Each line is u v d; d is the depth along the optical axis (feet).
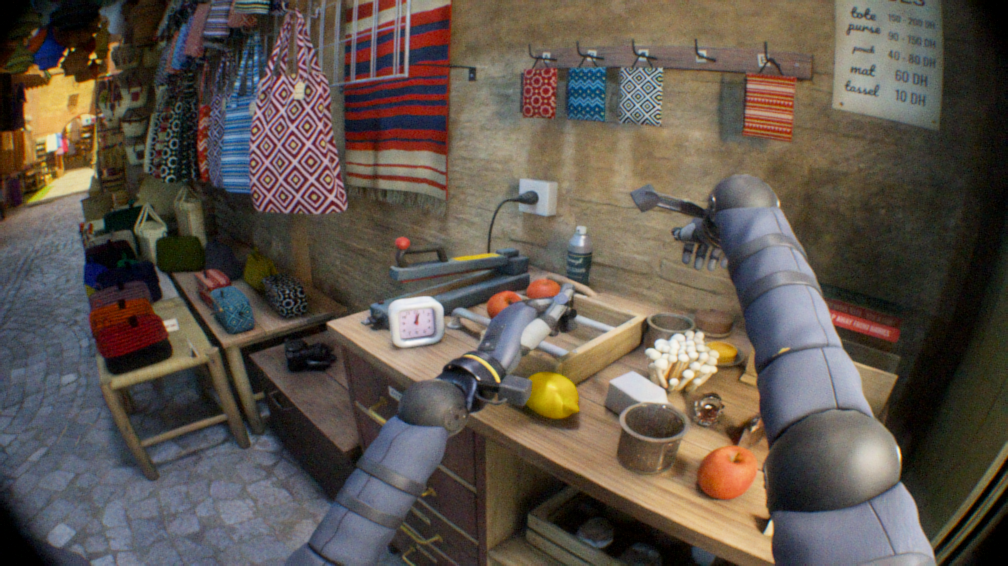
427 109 4.301
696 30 2.524
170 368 4.125
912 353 2.114
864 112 2.006
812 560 0.554
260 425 5.247
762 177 2.560
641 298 3.375
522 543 2.531
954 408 1.554
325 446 3.786
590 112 2.945
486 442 2.117
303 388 4.139
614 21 2.867
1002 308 1.296
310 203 4.296
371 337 2.678
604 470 1.676
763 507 1.410
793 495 0.739
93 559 2.763
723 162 2.693
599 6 2.897
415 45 4.169
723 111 2.593
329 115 4.118
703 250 2.257
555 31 3.208
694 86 2.656
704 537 1.333
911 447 2.127
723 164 2.698
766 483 0.817
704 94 2.632
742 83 2.252
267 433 5.305
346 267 6.322
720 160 2.701
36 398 4.945
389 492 1.404
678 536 1.409
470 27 3.759
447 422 1.559
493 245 4.260
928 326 2.015
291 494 4.362
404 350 2.550
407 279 2.793
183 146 7.003
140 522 3.455
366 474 1.429
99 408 5.137
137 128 14.675
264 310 5.522
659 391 1.946
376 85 4.743
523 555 2.436
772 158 2.484
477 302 3.154
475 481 2.284
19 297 8.512
